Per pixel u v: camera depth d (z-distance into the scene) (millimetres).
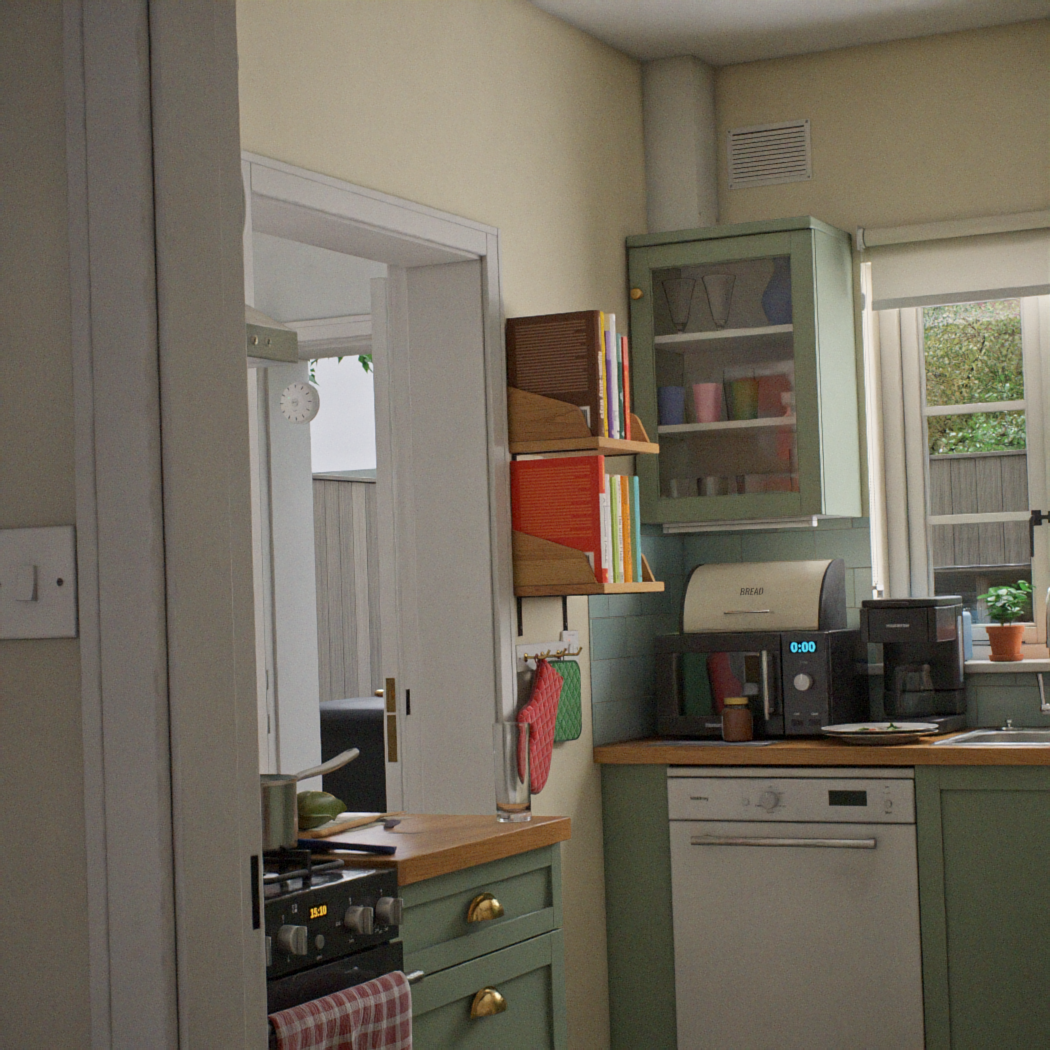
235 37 1746
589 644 5164
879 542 5561
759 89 5648
